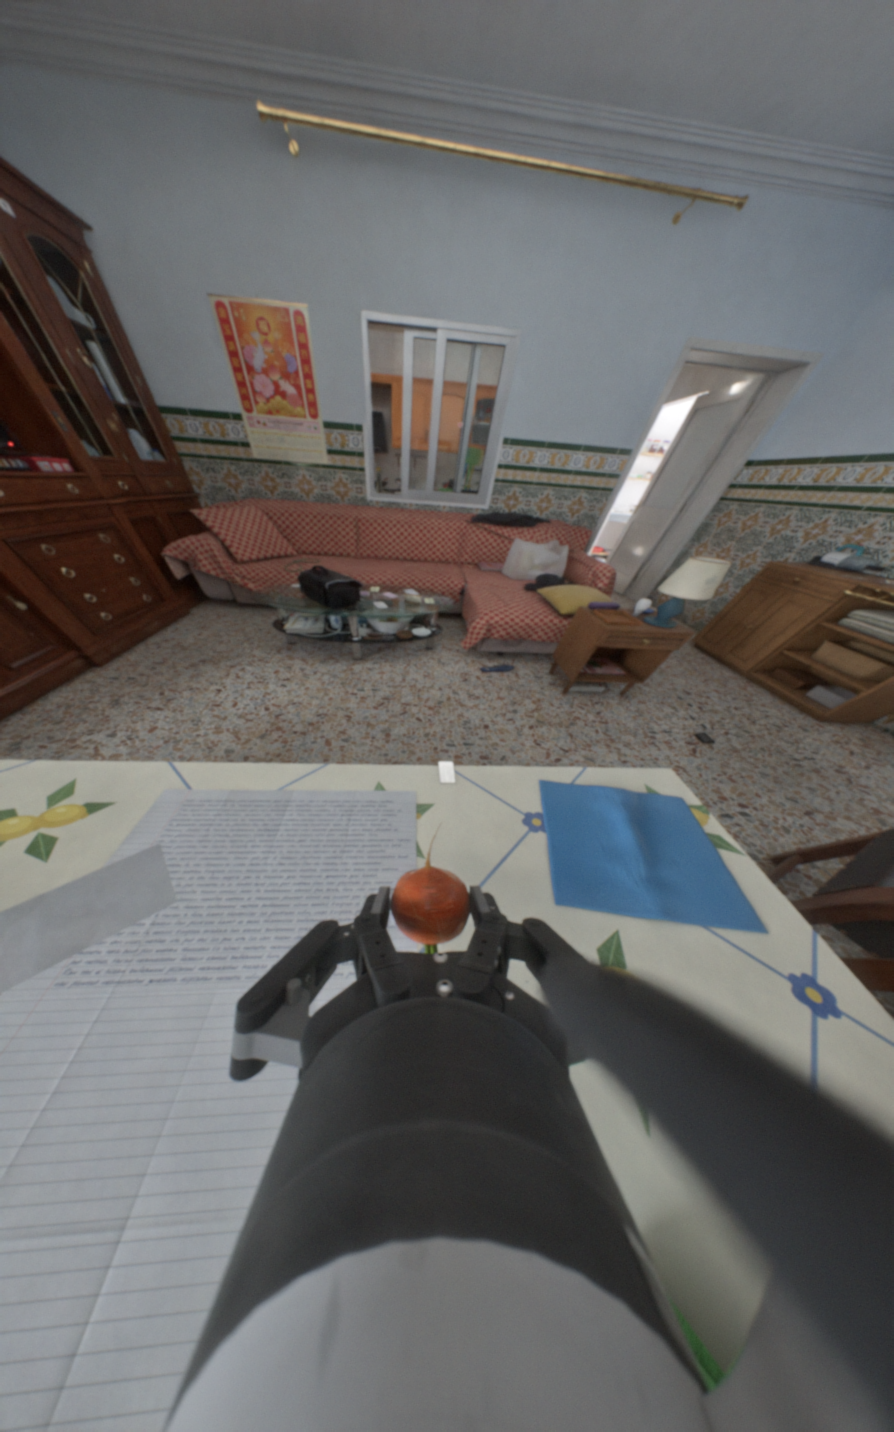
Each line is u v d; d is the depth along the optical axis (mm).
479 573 2513
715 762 1423
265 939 259
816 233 1666
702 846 354
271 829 338
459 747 1393
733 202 1521
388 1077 65
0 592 1331
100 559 1713
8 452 1407
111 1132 181
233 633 2177
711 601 2731
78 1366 134
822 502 2021
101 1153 175
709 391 2851
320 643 2139
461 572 2597
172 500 2257
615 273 1752
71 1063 200
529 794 400
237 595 2420
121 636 1825
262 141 1443
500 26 1146
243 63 1288
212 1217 162
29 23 1224
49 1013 217
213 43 1250
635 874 320
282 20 1176
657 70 1231
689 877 324
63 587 1536
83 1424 126
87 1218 160
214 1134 182
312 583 1632
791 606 1857
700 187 1491
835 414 1984
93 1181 168
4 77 1325
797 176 1530
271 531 2419
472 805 381
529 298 1813
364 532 2568
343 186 1533
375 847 329
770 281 1785
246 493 2550
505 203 1578
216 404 2135
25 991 225
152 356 1956
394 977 111
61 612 1524
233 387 2072
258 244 1654
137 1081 196
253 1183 171
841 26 1082
